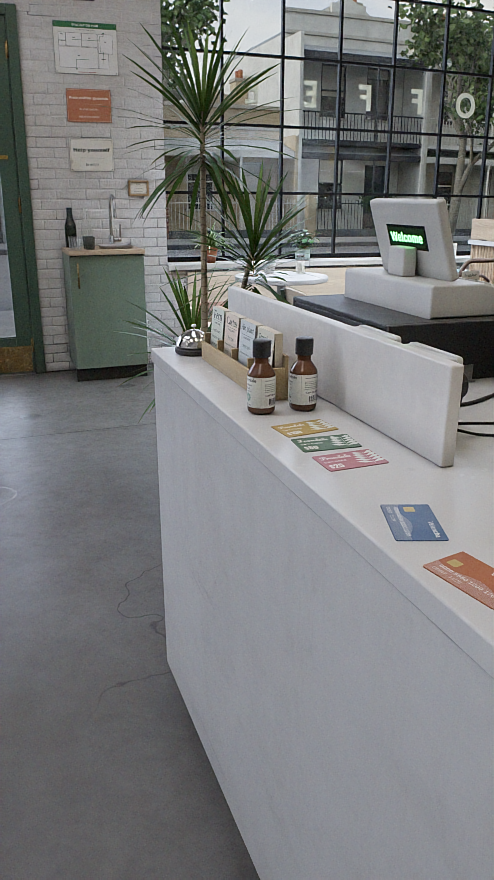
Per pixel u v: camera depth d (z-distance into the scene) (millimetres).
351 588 749
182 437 1385
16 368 5042
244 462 1040
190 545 1427
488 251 5577
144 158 4890
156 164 4932
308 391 1084
